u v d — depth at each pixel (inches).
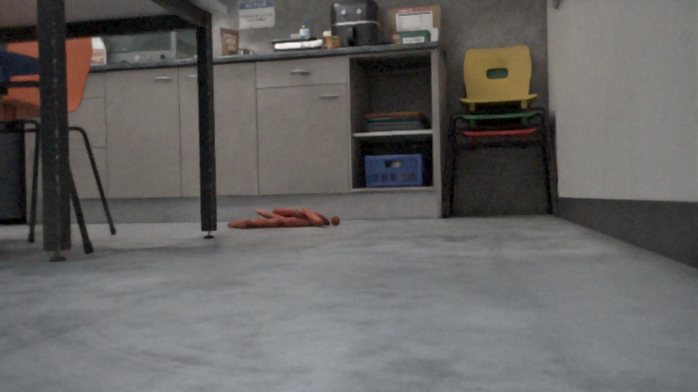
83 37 85.72
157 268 46.24
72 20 85.08
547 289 31.98
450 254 52.08
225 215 144.52
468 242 64.98
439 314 25.79
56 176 53.41
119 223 150.85
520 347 19.99
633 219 57.31
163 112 145.44
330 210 139.34
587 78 85.07
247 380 16.98
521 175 150.93
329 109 137.24
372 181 137.46
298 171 138.78
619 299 28.63
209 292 33.46
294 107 138.89
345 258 50.56
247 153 141.24
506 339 21.13
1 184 149.37
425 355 19.21
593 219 81.44
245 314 26.76
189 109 144.10
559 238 68.09
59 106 53.75
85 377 17.72
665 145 46.36
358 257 51.17
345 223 120.64
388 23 157.43
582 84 90.09
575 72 97.80
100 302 31.02
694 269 39.08
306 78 138.29
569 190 109.11
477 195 153.10
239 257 53.57
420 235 78.36
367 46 134.63
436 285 34.17
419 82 154.08
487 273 38.96
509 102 137.59
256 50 164.71
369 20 142.40
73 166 150.33
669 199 45.59
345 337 21.91
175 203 147.09
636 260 44.76
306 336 22.21
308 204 140.39
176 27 82.62
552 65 137.43
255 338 22.08
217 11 82.00
